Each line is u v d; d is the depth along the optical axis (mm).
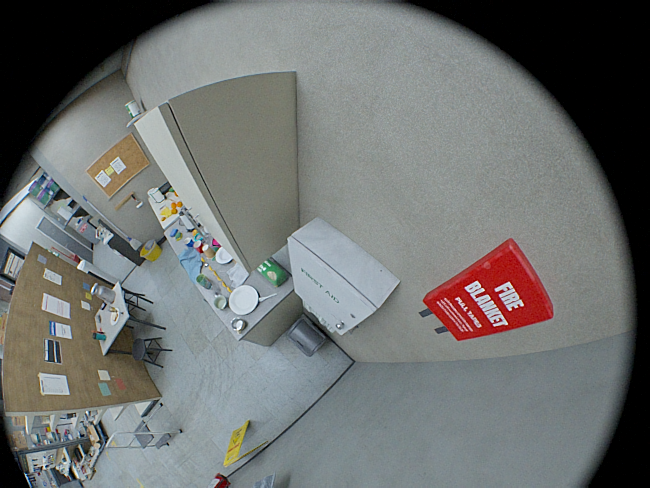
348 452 585
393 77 85
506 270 171
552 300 119
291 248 546
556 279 99
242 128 212
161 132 142
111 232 1395
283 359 1927
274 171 369
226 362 1891
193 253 1255
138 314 2007
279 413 1753
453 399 375
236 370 1870
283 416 1744
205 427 1645
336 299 587
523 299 163
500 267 179
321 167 359
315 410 1512
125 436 1416
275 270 1095
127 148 784
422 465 281
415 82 76
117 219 1370
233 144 233
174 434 1567
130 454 1327
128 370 1416
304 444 989
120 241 1640
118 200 1201
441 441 297
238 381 1836
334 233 520
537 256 121
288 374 1881
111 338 1175
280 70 138
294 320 1972
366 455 489
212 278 1208
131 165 1011
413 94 96
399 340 749
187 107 109
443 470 221
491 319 251
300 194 509
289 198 500
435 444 306
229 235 442
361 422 728
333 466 562
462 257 266
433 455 281
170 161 254
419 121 133
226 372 1858
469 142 106
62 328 651
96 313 1183
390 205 320
